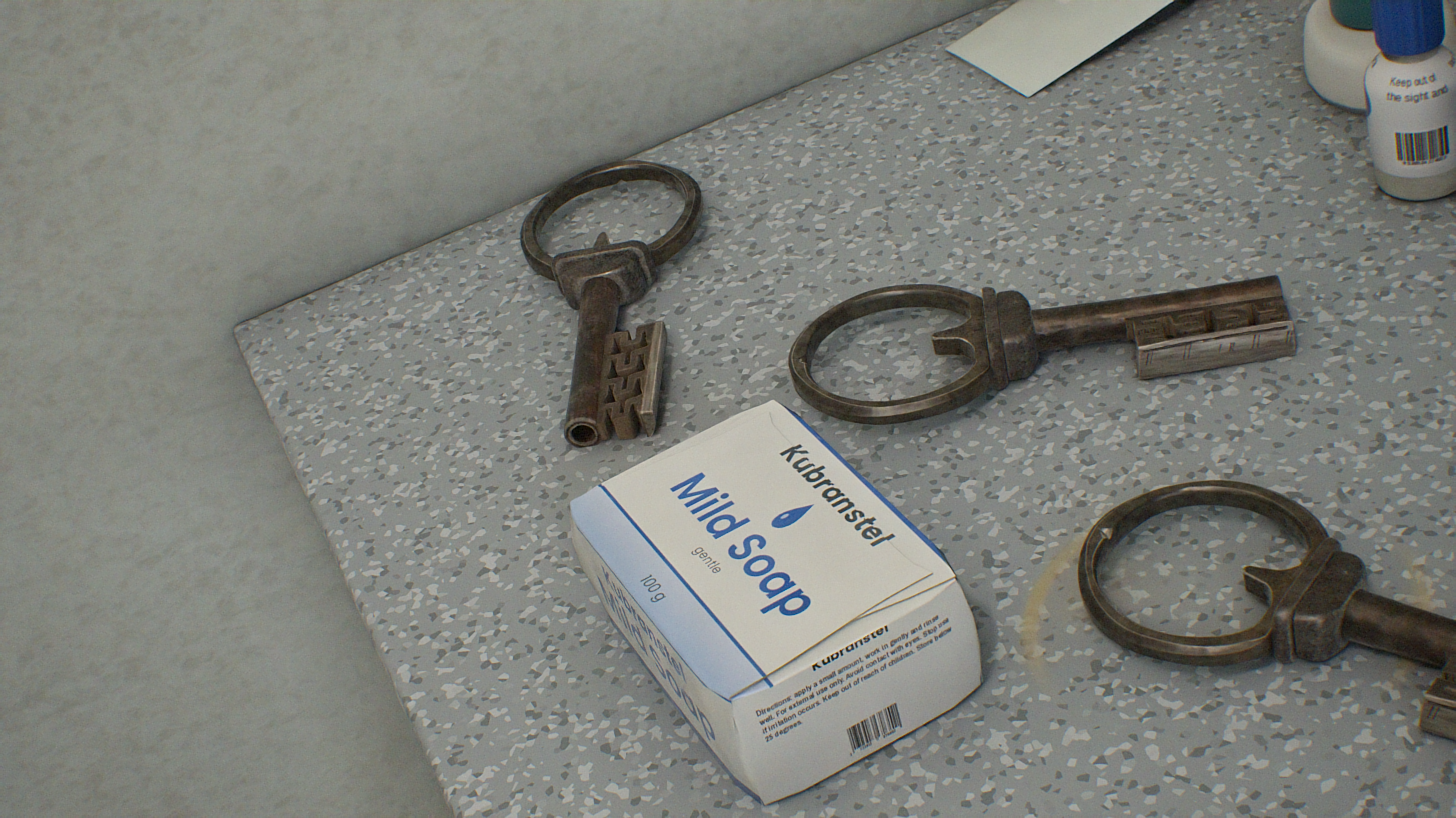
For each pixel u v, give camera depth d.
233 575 0.795
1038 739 0.522
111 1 0.687
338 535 0.644
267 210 0.736
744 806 0.528
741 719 0.510
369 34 0.721
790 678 0.510
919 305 0.651
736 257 0.705
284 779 0.843
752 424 0.581
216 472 0.774
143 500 0.769
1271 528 0.557
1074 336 0.622
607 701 0.566
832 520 0.545
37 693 0.789
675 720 0.555
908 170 0.720
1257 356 0.606
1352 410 0.584
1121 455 0.591
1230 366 0.609
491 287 0.725
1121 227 0.669
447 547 0.628
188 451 0.766
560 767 0.552
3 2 0.675
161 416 0.757
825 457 0.565
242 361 0.758
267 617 0.808
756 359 0.662
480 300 0.721
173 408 0.757
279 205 0.737
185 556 0.785
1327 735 0.503
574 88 0.755
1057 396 0.616
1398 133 0.632
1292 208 0.657
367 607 0.617
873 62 0.778
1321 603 0.514
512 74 0.745
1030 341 0.619
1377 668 0.514
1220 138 0.693
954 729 0.531
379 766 0.856
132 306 0.735
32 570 0.766
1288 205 0.658
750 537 0.547
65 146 0.702
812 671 0.511
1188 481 0.578
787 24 0.772
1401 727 0.499
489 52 0.738
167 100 0.707
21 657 0.780
